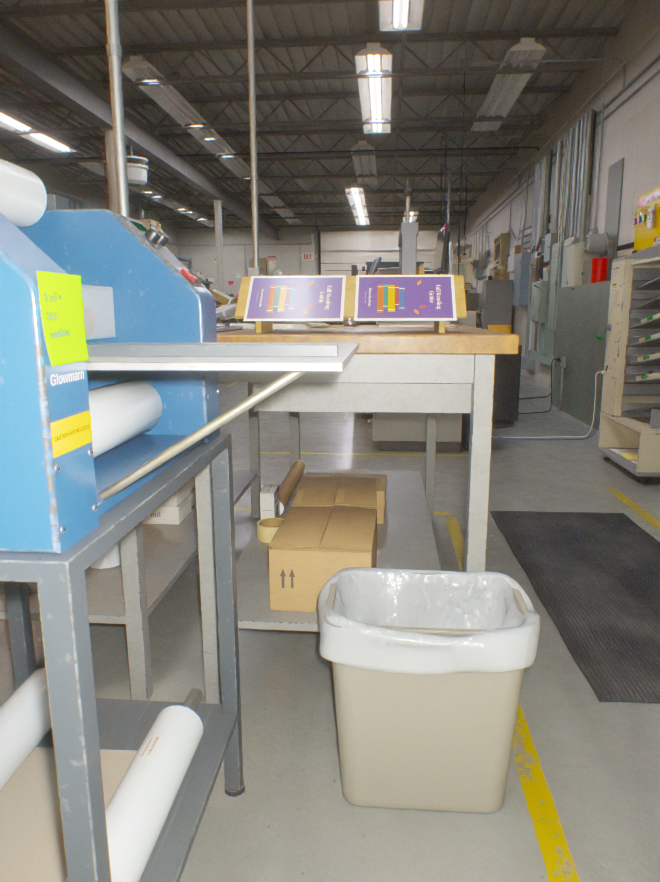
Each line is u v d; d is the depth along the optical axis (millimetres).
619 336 3722
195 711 1217
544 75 6717
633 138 5176
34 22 5432
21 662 1226
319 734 1425
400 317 1391
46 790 1013
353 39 5748
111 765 1070
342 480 2055
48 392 543
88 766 592
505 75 5964
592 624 1909
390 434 4282
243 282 1482
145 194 11796
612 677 1631
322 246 16733
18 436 546
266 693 1580
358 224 16020
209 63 6373
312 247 16864
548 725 1452
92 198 12144
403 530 2086
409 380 1349
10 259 520
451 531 2739
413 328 1777
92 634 1871
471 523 1388
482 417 1342
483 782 1174
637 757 1345
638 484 3469
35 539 563
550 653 1759
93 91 6154
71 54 6024
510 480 3561
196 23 5480
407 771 1182
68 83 5685
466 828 1162
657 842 1127
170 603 2070
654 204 4735
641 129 5013
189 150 9821
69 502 582
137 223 1023
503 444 4523
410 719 1153
